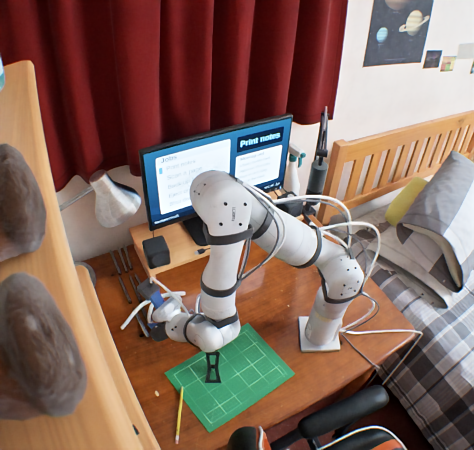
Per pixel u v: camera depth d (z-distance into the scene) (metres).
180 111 1.150
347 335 1.161
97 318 0.708
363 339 1.149
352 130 1.691
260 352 1.114
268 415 0.969
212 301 0.772
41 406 0.122
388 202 2.274
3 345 0.120
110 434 0.152
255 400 1.000
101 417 0.158
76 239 1.331
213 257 0.711
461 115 1.967
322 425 1.005
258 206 0.779
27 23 0.749
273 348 1.128
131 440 0.154
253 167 1.263
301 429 1.012
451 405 1.242
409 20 1.422
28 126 0.344
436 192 1.500
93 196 1.260
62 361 0.131
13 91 0.409
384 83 1.599
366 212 2.207
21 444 0.140
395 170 1.967
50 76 0.909
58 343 0.134
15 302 0.124
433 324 1.396
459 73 1.841
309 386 1.035
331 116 1.451
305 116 1.393
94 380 0.172
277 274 1.337
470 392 1.194
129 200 1.014
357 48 1.399
